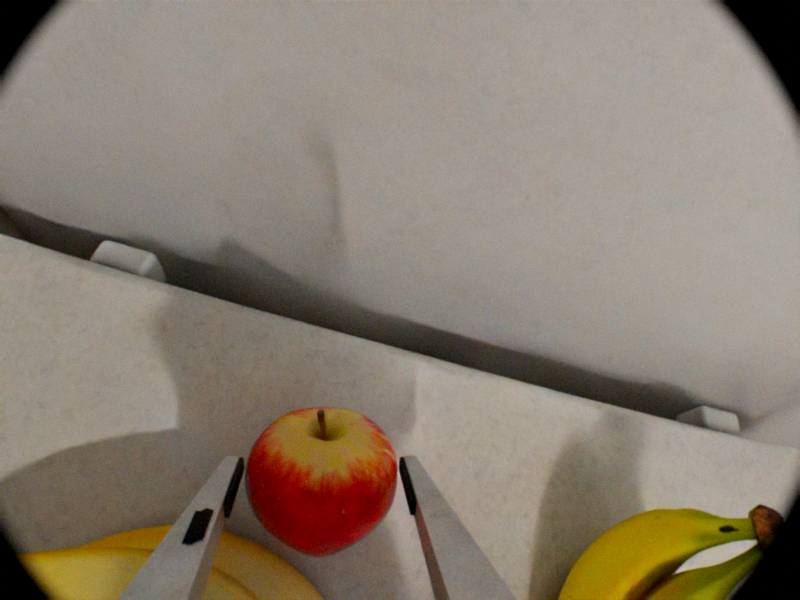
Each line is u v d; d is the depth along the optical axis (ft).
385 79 0.648
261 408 0.789
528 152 0.711
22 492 0.607
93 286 0.837
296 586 0.562
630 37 0.509
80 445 0.676
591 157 0.690
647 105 0.586
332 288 1.233
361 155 0.791
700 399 1.385
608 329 1.127
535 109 0.639
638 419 0.962
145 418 0.730
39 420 0.677
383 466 0.578
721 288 0.886
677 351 1.150
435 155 0.757
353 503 0.528
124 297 0.842
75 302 0.810
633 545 0.605
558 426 0.905
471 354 1.425
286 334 0.881
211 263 1.248
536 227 0.860
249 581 0.541
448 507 0.511
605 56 0.541
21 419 0.668
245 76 0.685
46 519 0.598
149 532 0.565
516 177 0.762
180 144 0.849
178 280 1.389
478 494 0.791
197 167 0.901
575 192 0.761
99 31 0.634
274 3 0.568
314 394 0.826
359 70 0.642
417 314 1.265
